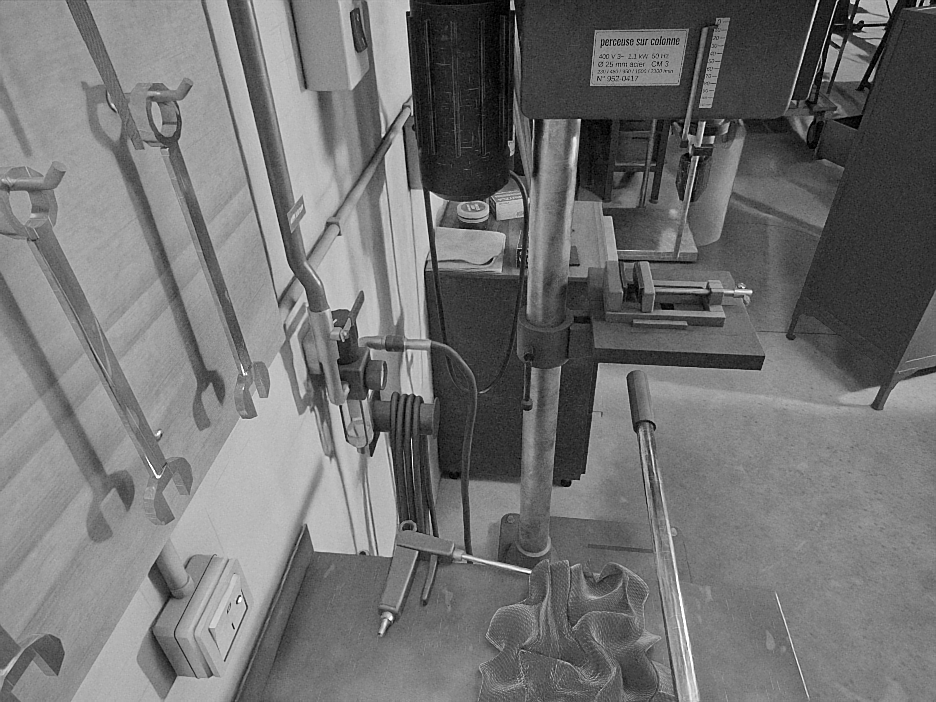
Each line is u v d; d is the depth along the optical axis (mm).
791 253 3355
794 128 4875
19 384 332
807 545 1935
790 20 891
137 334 424
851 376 2553
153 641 536
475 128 1038
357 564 878
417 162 1398
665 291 1252
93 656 400
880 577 1848
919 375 2549
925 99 2007
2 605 330
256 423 708
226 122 529
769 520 2010
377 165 1099
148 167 429
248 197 573
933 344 2261
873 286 2307
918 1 8514
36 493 347
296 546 833
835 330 2506
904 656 1670
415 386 1636
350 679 755
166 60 445
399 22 1289
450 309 1741
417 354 1643
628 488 2123
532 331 1289
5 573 331
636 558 1835
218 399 535
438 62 983
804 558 1900
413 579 857
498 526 2013
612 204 3902
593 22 917
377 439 1245
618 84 961
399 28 1291
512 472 2102
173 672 570
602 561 1829
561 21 921
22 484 337
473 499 2101
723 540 1954
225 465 642
